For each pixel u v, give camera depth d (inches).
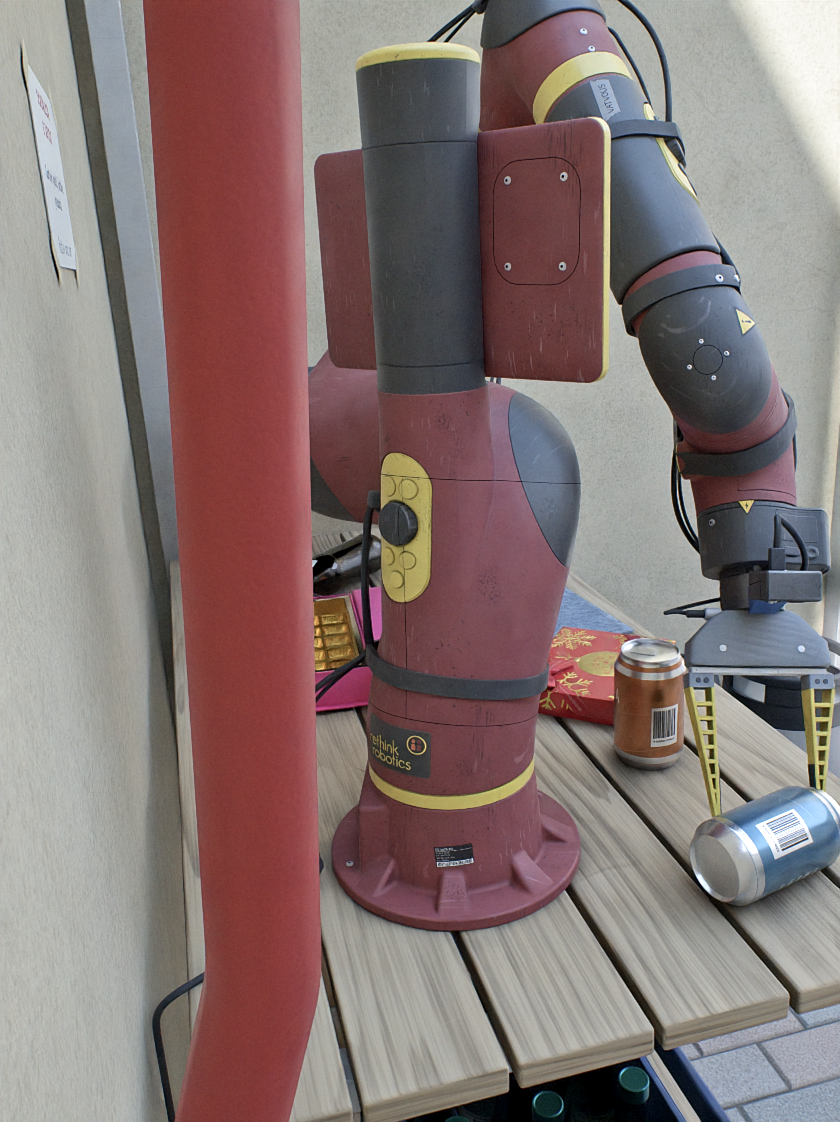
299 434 5.86
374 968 27.38
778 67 67.47
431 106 24.01
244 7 4.98
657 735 35.64
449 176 24.65
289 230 5.47
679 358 28.88
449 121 24.26
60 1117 14.77
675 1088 51.87
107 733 27.74
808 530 31.95
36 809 16.06
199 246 5.29
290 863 6.56
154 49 5.12
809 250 72.11
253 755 6.20
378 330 26.60
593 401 71.29
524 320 25.78
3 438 17.53
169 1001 26.75
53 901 16.47
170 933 41.24
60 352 28.64
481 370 26.78
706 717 31.32
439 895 29.14
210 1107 7.03
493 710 28.29
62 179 36.29
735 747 37.74
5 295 19.89
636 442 73.14
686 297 28.75
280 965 6.74
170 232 5.37
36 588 18.94
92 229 51.84
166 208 5.34
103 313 51.72
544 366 25.85
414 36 61.01
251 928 6.60
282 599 6.00
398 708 28.74
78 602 25.12
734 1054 65.35
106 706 28.40
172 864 48.45
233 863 6.46
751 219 70.25
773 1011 25.69
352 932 28.85
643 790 35.23
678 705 35.61
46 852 16.42
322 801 35.67
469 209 25.24
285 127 5.30
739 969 26.59
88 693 24.70
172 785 57.96
